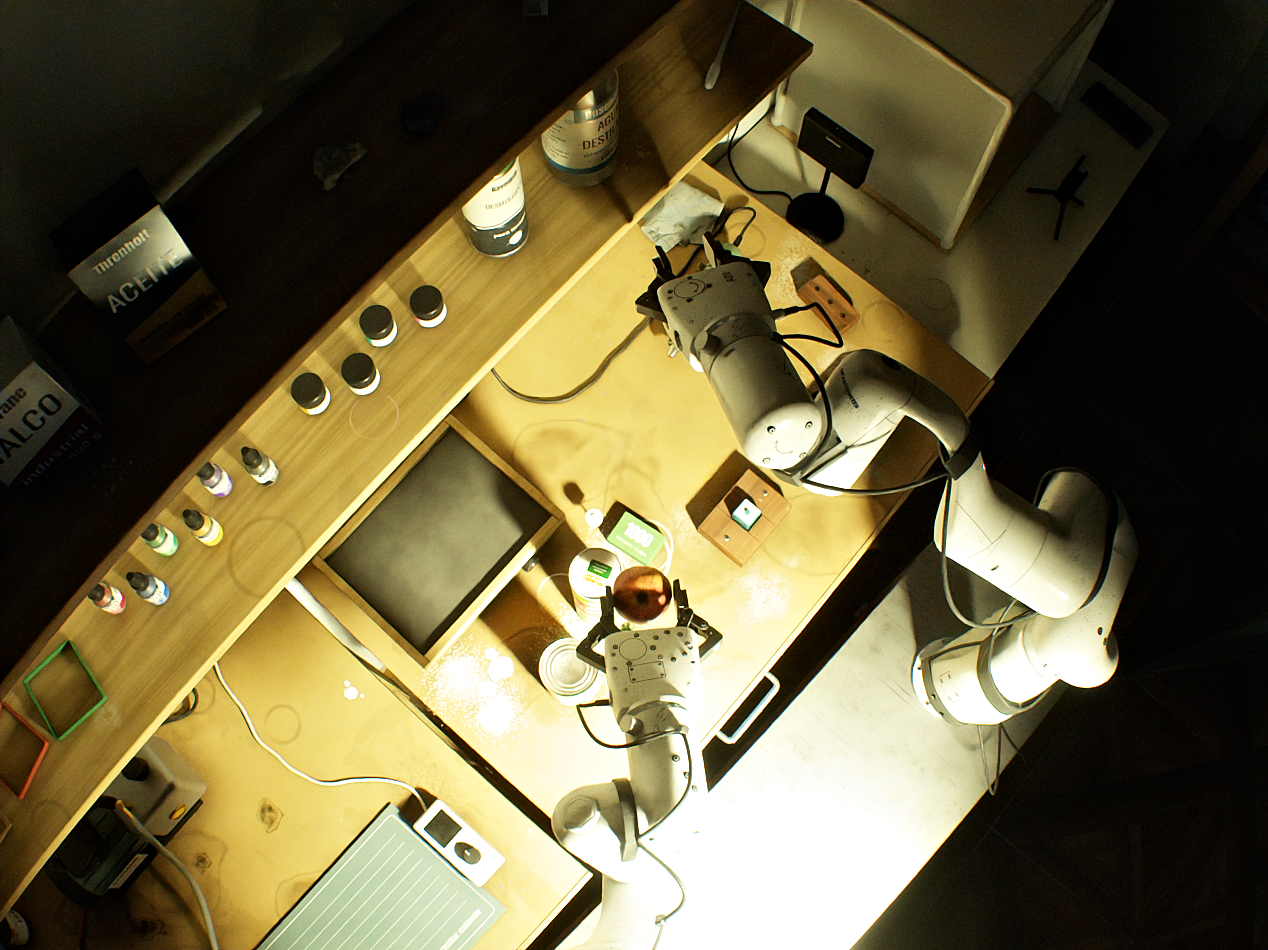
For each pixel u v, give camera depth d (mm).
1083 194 1868
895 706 1625
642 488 1557
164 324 778
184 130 806
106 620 1045
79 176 736
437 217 854
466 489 1451
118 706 1017
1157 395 2543
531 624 1493
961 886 2173
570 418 1590
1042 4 1507
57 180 718
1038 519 985
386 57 906
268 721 1445
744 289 1059
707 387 1607
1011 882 2173
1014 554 975
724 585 1512
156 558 1067
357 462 1102
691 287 1075
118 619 1046
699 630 1205
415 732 1444
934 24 1483
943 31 1479
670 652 1161
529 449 1574
